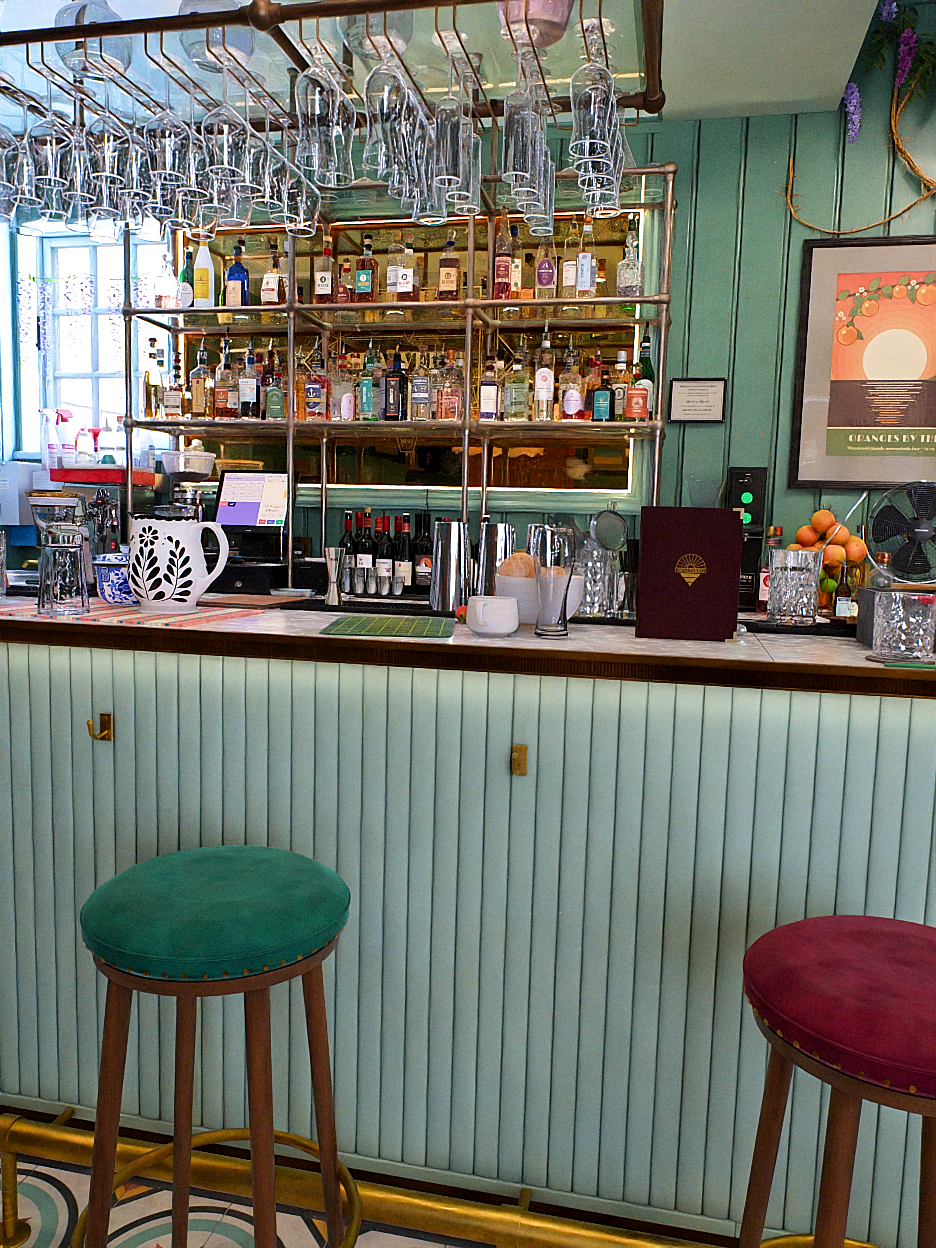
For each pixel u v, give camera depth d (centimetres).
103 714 165.4
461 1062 157.9
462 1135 159.2
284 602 200.0
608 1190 154.5
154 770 165.0
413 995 158.5
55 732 168.4
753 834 143.9
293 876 125.3
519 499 379.7
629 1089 152.3
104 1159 118.0
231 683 159.9
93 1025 173.1
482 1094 157.7
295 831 160.2
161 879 123.0
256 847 136.5
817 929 113.2
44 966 174.0
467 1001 156.5
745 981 107.9
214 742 161.8
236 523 382.4
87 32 179.9
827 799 140.7
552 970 152.9
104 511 374.7
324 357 386.5
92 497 375.3
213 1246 159.9
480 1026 156.6
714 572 157.4
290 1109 166.1
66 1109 174.8
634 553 179.5
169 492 414.6
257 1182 114.2
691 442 366.1
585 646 146.8
